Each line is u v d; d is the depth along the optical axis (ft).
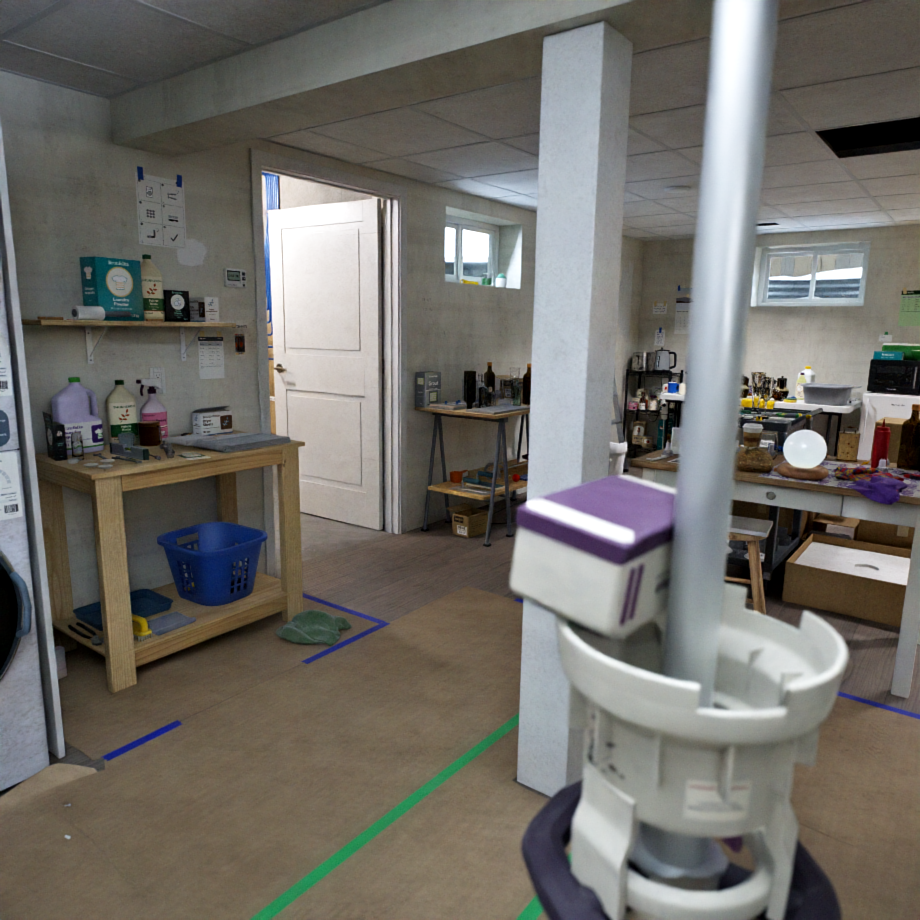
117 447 8.696
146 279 9.276
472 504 16.619
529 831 1.803
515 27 5.415
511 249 17.055
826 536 12.666
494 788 6.599
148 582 10.216
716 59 1.358
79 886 5.379
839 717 7.912
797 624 10.414
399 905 5.253
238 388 11.019
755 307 20.801
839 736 7.540
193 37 6.960
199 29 6.768
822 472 8.635
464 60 5.992
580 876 1.629
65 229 8.712
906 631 8.251
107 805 6.282
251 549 9.743
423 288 14.225
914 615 8.178
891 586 10.360
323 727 7.551
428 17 5.877
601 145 5.363
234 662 8.963
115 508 7.907
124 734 7.364
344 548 13.604
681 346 22.288
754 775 1.429
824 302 20.273
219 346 10.645
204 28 6.725
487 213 15.624
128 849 5.764
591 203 5.421
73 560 9.312
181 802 6.337
